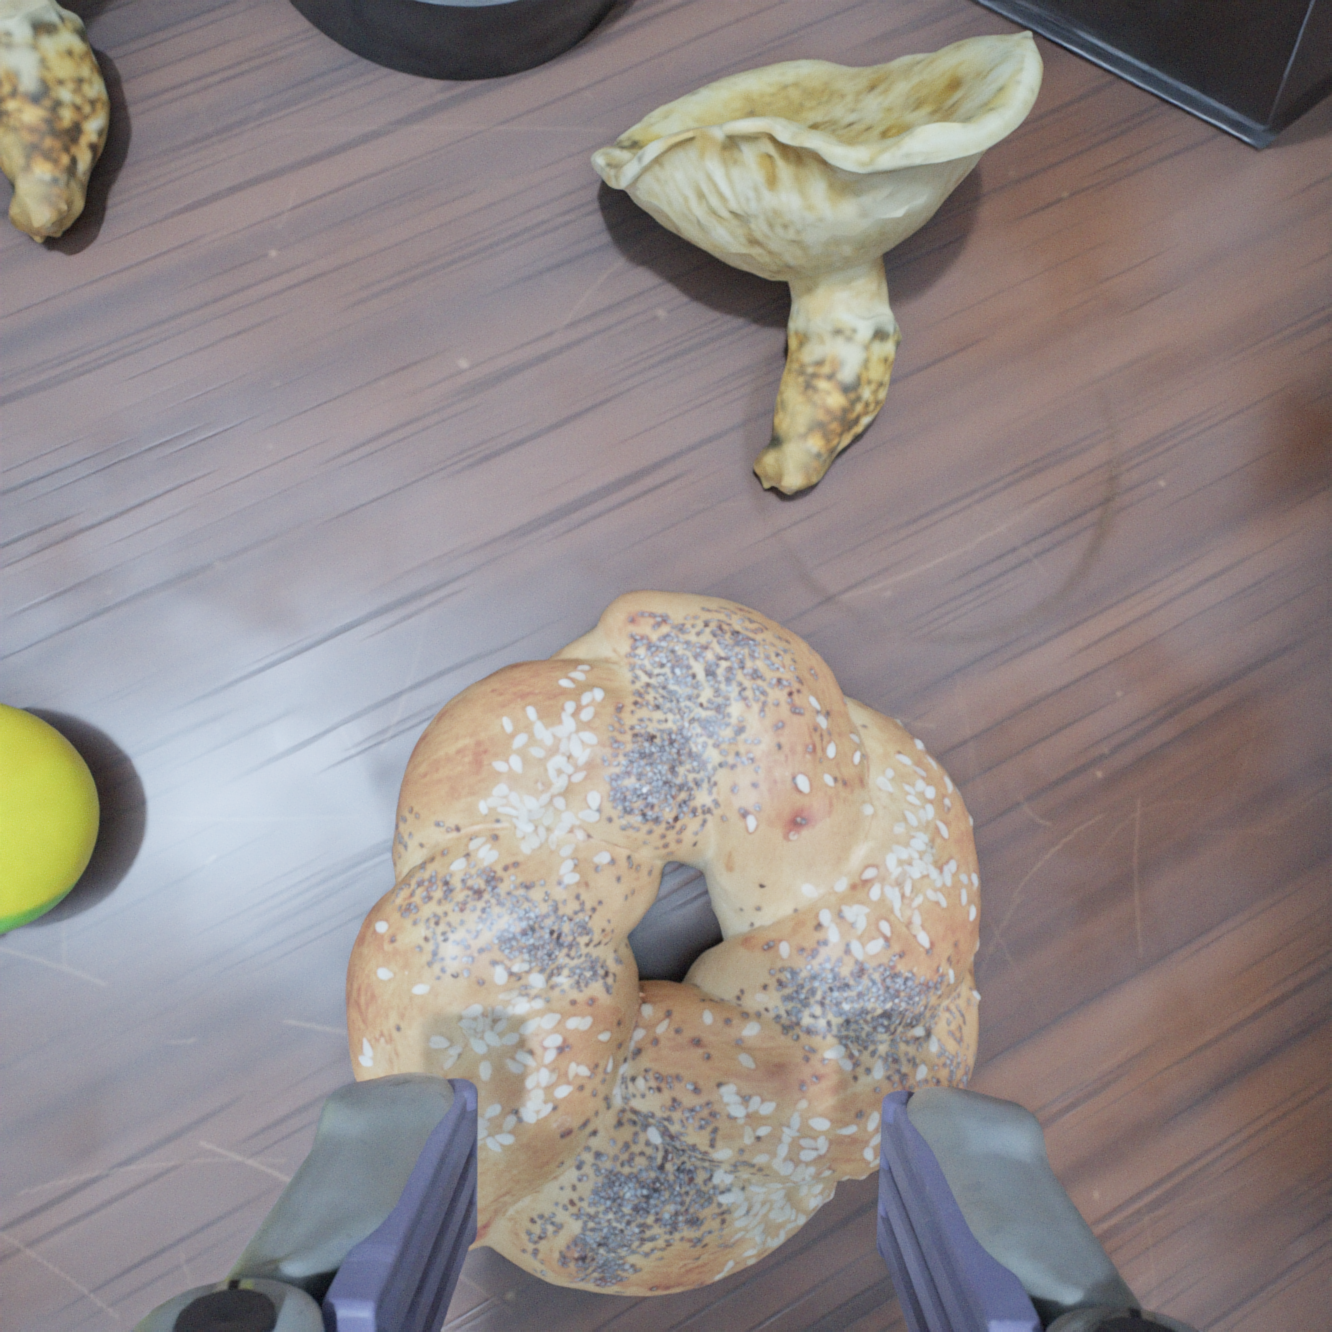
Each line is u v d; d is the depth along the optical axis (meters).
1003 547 0.205
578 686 0.167
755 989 0.167
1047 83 0.215
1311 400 0.217
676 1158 0.164
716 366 0.201
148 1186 0.175
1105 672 0.206
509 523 0.193
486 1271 0.181
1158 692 0.207
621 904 0.166
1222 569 0.211
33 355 0.184
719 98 0.198
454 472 0.192
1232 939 0.205
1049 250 0.212
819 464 0.190
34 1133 0.174
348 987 0.168
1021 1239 0.091
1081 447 0.209
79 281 0.186
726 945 0.174
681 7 0.206
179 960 0.179
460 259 0.196
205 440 0.187
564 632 0.192
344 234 0.193
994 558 0.205
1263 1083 0.203
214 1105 0.178
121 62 0.190
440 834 0.166
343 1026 0.181
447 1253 0.105
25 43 0.171
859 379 0.186
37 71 0.171
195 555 0.185
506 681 0.170
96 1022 0.176
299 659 0.186
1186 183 0.217
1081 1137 0.197
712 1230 0.165
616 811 0.163
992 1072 0.196
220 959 0.180
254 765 0.183
